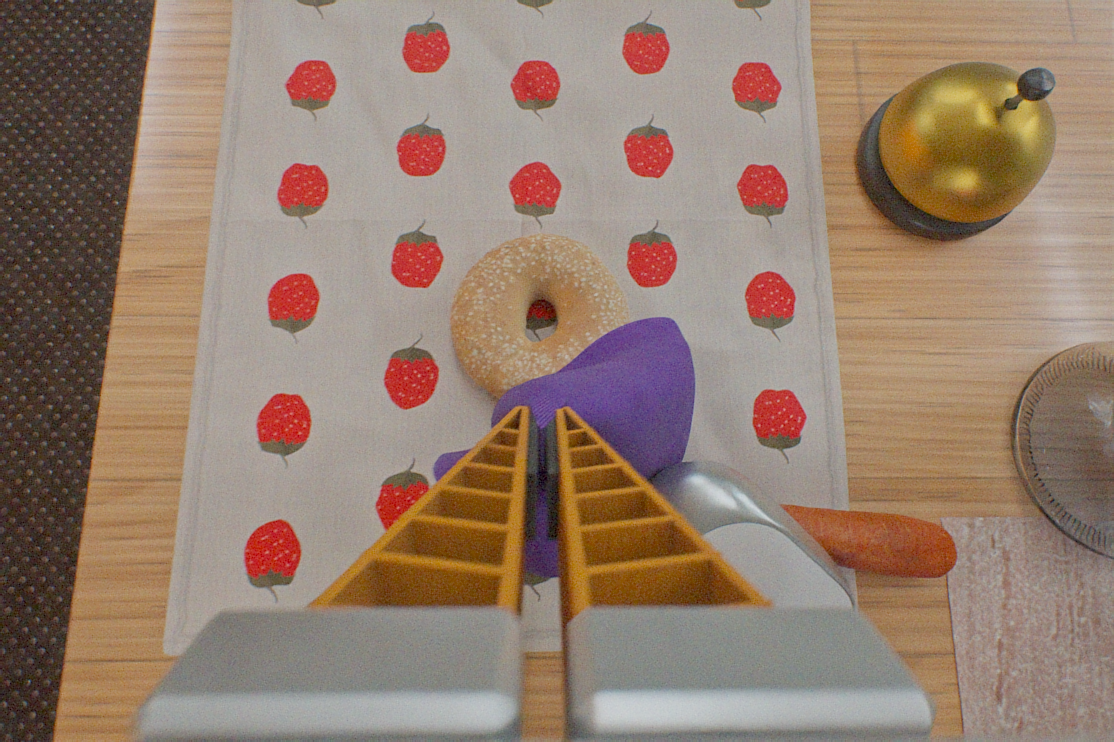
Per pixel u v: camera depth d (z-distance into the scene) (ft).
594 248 0.944
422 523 0.237
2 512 3.802
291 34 1.002
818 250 0.953
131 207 0.945
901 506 0.885
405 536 0.232
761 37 1.017
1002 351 0.932
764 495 0.730
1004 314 0.943
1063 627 0.856
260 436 0.882
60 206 4.180
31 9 4.454
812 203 0.967
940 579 0.868
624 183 0.965
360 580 0.199
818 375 0.916
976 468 0.898
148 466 0.874
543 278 0.855
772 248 0.952
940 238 0.944
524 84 0.995
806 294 0.939
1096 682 0.843
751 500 0.705
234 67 0.990
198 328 0.912
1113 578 0.869
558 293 0.856
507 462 0.326
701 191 0.967
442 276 0.931
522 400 0.438
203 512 0.861
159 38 1.000
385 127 0.976
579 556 0.211
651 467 0.724
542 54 1.005
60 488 3.837
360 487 0.870
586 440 0.360
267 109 0.978
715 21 1.017
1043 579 0.867
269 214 0.943
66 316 4.040
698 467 0.731
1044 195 0.981
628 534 0.237
